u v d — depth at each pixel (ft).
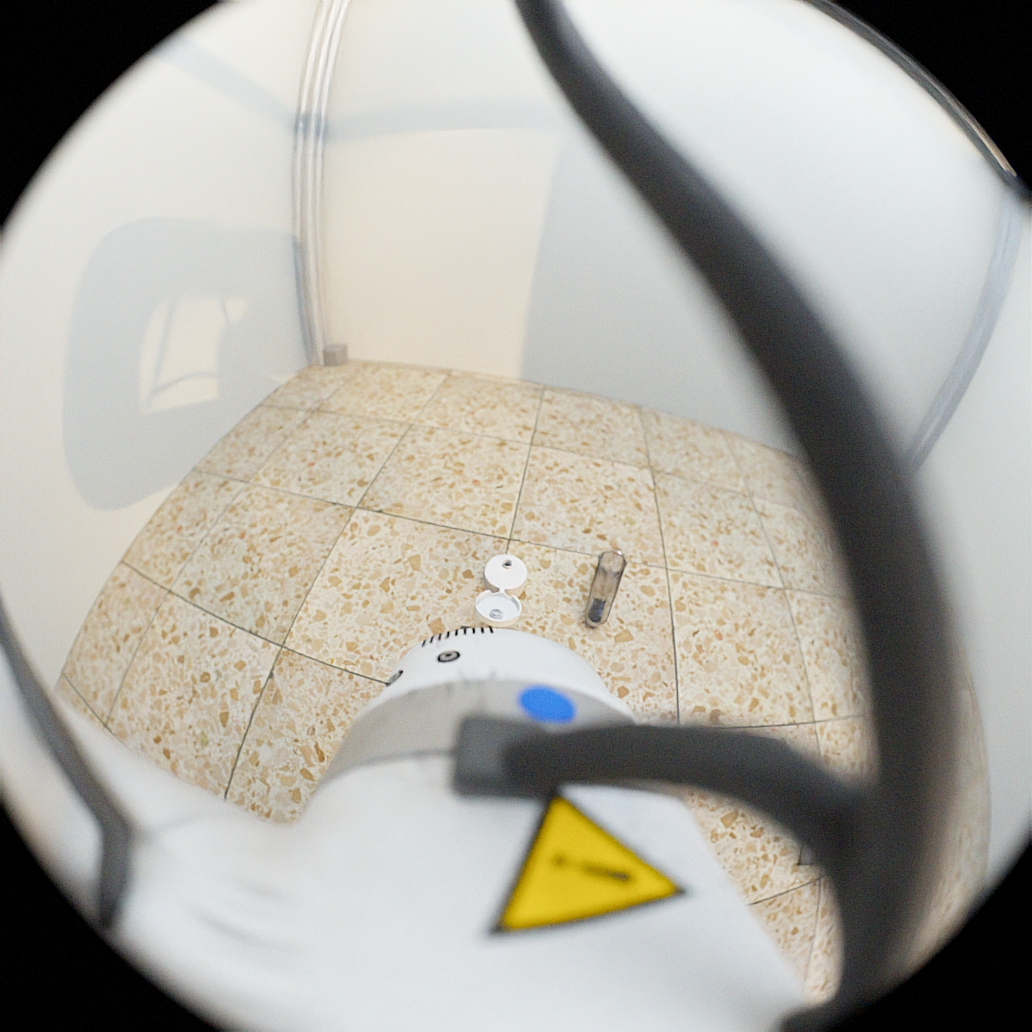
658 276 1.153
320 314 1.367
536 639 0.364
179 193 0.414
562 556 0.924
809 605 0.905
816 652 0.788
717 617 0.848
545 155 0.869
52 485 0.351
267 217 0.839
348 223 1.084
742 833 0.468
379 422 1.223
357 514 0.923
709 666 0.749
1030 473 0.462
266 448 1.057
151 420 0.699
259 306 1.037
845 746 0.583
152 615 0.578
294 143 0.706
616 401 1.567
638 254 1.105
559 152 0.854
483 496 1.034
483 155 0.883
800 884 0.346
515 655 0.315
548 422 1.353
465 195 1.009
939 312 0.762
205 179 0.470
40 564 0.312
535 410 1.402
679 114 0.649
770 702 0.686
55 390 0.302
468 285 1.286
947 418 1.028
